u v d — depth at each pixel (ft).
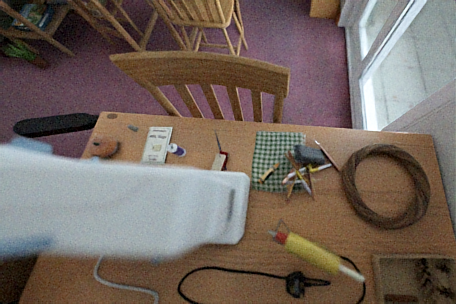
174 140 1.539
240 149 1.543
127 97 4.366
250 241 1.322
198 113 1.773
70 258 1.234
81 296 1.171
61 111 4.167
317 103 4.577
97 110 4.219
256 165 1.501
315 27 5.428
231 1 3.489
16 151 0.616
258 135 1.588
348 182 1.398
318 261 0.950
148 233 0.474
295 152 1.359
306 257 0.969
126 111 4.247
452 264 1.270
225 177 1.183
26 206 0.480
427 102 2.182
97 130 1.534
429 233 1.401
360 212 1.351
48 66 4.524
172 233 0.482
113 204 0.480
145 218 0.485
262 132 1.599
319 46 5.194
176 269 1.244
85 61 4.636
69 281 1.193
